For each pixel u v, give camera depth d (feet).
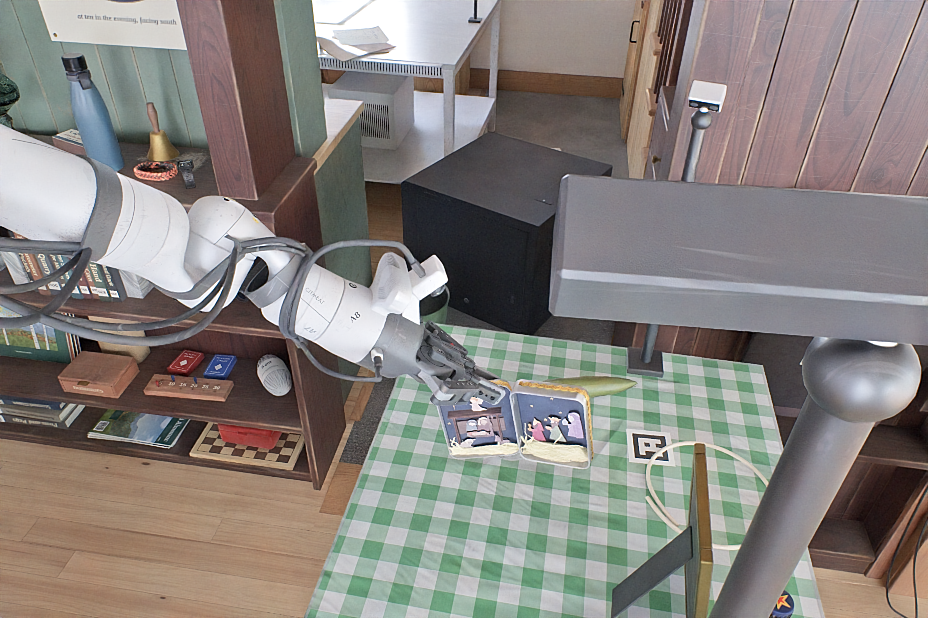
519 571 2.811
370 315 2.181
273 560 6.076
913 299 0.488
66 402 6.482
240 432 6.633
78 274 1.463
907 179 4.268
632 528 2.986
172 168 5.152
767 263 0.501
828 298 0.494
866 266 0.497
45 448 7.057
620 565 2.841
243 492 6.659
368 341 2.187
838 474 0.644
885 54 3.866
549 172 8.702
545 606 2.691
